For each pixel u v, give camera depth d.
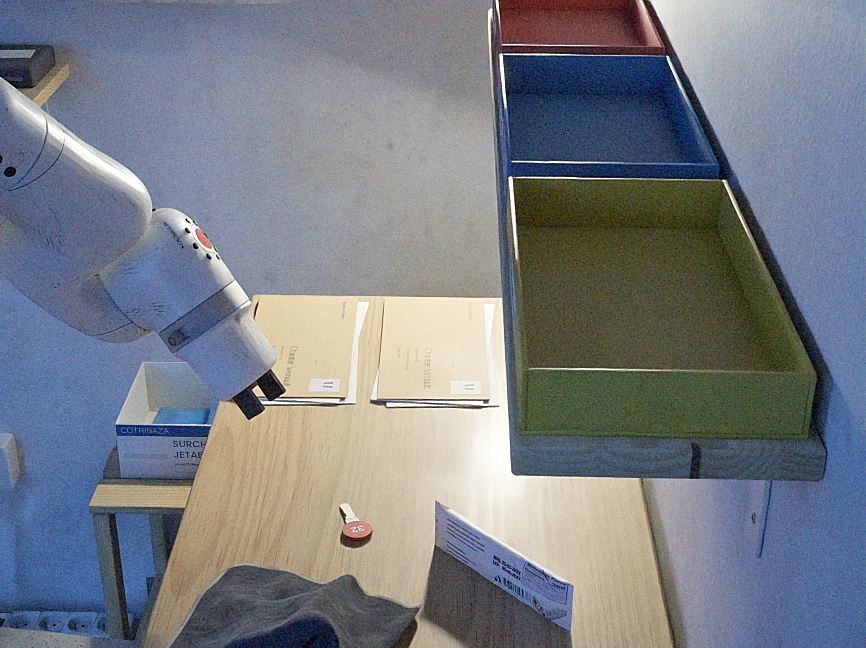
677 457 0.644
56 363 2.035
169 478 1.817
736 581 0.846
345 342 1.422
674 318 0.756
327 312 1.484
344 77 1.821
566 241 0.849
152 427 1.780
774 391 0.637
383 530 1.136
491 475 1.210
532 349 0.723
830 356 0.641
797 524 0.698
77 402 2.066
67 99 1.845
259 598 1.040
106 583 1.820
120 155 1.880
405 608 1.039
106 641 1.182
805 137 0.693
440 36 1.793
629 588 1.069
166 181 1.896
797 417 0.644
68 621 2.189
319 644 0.960
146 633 1.022
